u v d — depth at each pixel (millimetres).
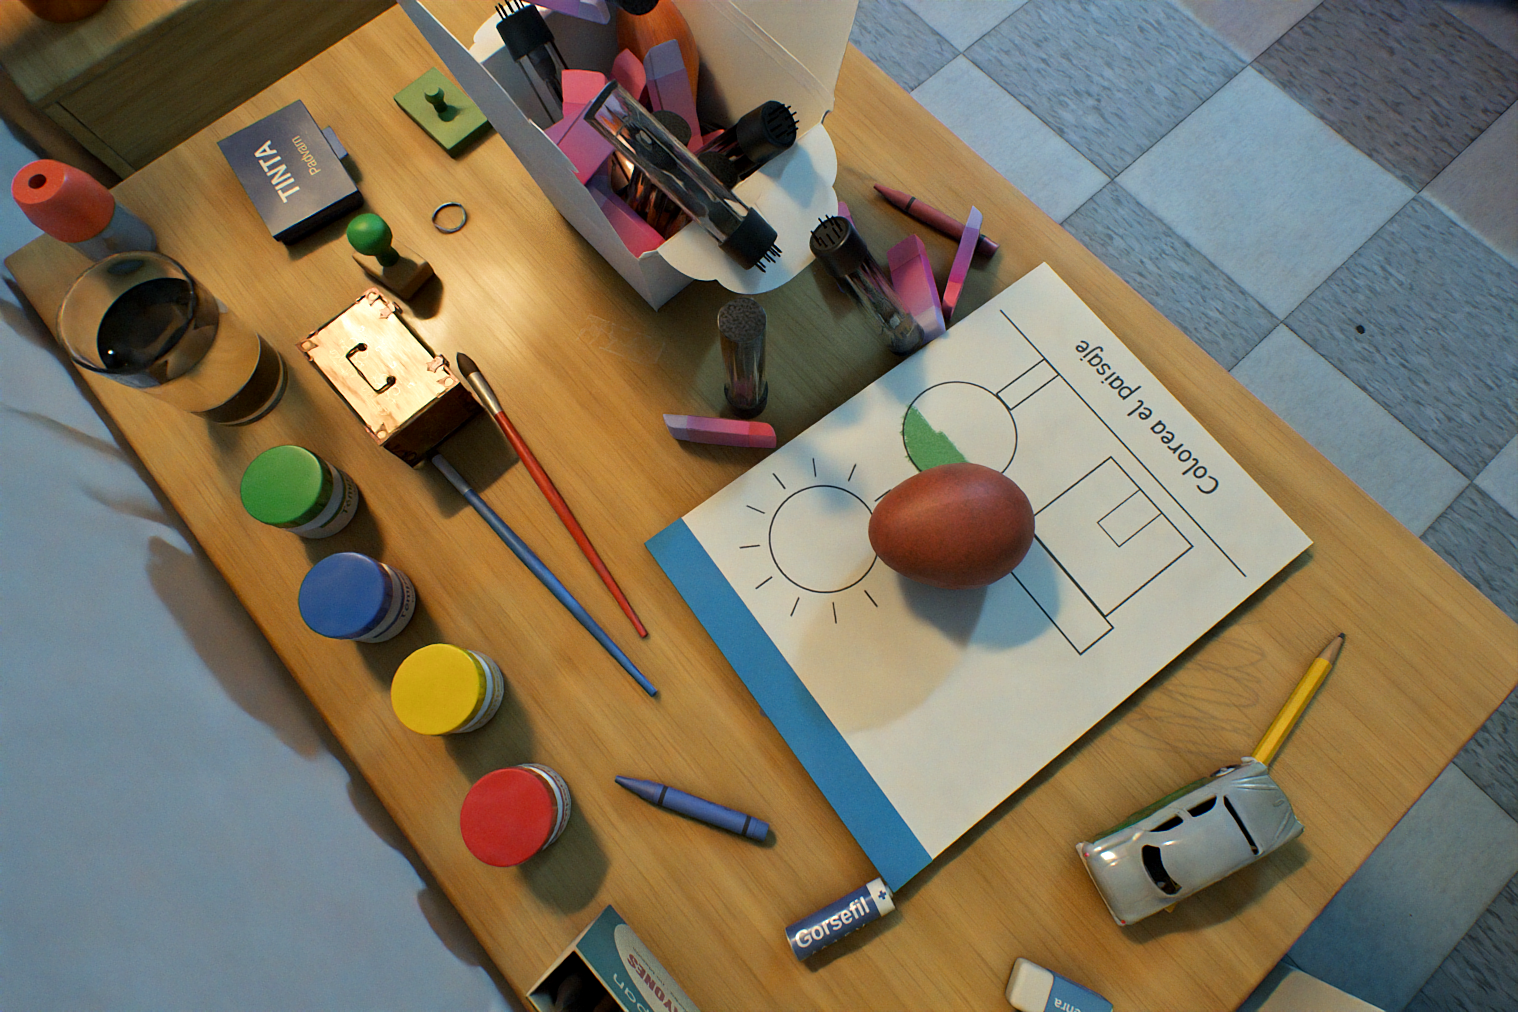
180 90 781
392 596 381
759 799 382
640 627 400
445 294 458
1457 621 400
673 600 408
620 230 404
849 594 399
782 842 377
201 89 794
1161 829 370
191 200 478
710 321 451
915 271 439
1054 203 1135
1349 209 1126
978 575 356
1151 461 415
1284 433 428
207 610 392
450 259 464
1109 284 454
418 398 393
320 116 493
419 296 458
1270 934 363
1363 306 1085
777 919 368
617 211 397
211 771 305
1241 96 1180
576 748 389
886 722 382
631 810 381
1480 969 867
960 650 391
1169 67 1196
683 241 362
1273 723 386
